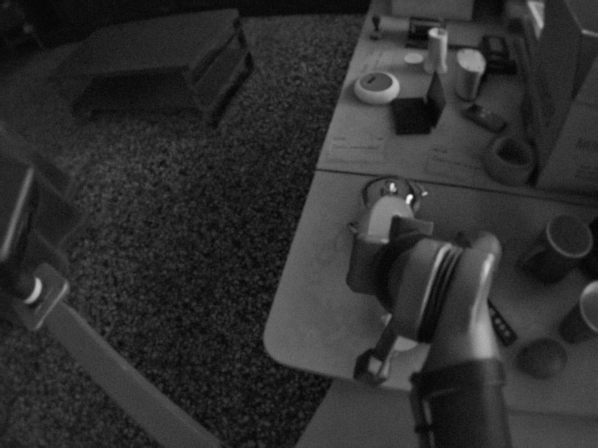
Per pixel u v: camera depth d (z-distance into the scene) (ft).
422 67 3.033
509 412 1.933
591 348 1.614
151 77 7.430
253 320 4.675
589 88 1.475
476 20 3.378
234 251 5.287
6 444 4.090
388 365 0.974
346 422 2.096
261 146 6.352
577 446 1.711
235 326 4.668
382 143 2.606
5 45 14.184
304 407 3.988
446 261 0.640
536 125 2.181
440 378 0.561
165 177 6.369
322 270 2.160
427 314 0.622
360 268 1.015
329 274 2.139
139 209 6.068
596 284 1.471
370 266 1.013
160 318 4.894
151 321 4.890
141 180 6.450
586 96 1.525
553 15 1.698
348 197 2.405
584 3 1.781
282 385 4.168
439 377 0.563
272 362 4.339
